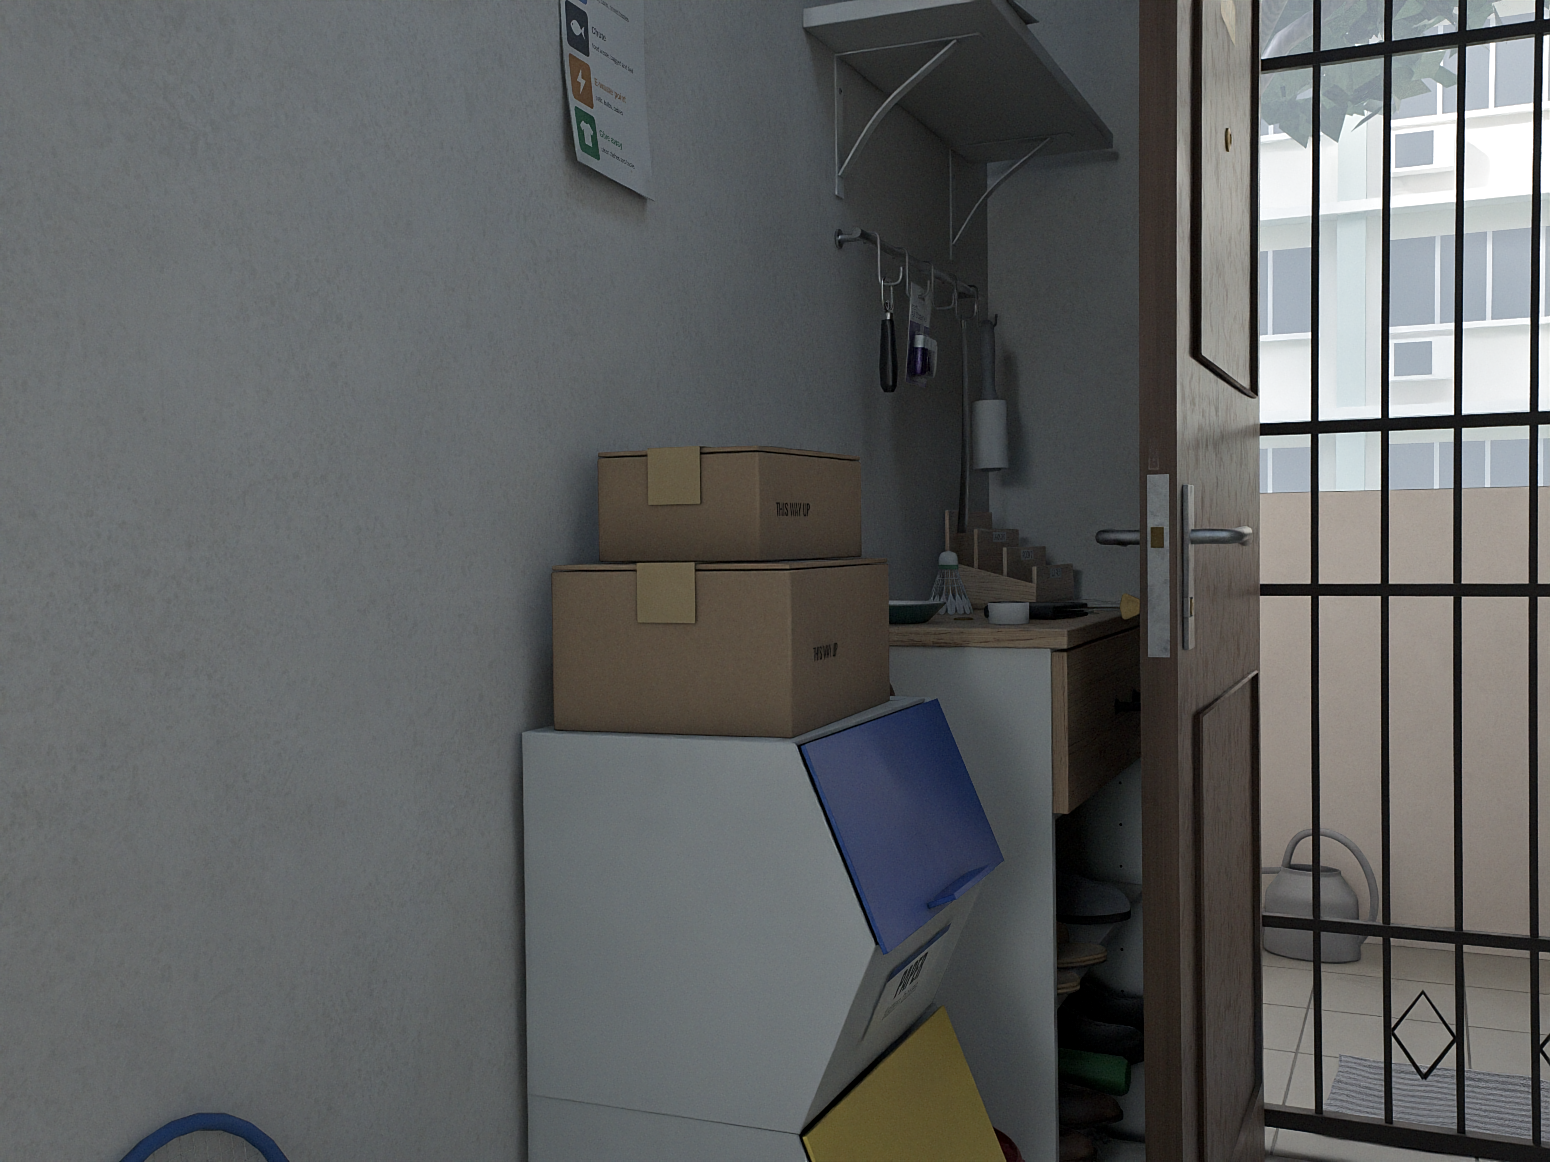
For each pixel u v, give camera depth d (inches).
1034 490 98.75
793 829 44.16
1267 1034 122.42
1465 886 145.79
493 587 46.94
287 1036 38.59
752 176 64.91
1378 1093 108.92
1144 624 63.60
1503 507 143.44
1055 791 67.67
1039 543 98.74
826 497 51.54
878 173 79.74
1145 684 63.67
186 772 35.44
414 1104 43.39
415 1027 43.41
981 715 68.78
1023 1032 68.53
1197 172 66.66
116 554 33.57
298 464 38.89
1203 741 70.20
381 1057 42.02
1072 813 94.49
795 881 44.19
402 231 42.83
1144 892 63.98
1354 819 149.37
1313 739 98.30
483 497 46.45
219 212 36.42
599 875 46.67
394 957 42.51
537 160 49.29
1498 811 144.48
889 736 50.27
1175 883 63.48
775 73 67.19
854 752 47.06
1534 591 93.02
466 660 45.63
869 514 78.52
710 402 61.12
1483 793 144.91
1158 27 62.63
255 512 37.48
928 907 47.26
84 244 32.83
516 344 48.13
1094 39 96.37
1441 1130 96.30
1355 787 149.23
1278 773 151.94
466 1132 45.72
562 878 47.17
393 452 42.43
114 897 33.56
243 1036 37.18
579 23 51.57
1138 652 83.68
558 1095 47.48
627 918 46.35
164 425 34.83
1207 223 71.09
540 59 49.48
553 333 50.16
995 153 93.31
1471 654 144.89
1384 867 96.94
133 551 34.00
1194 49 66.58
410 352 43.14
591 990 46.91
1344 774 149.57
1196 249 66.78
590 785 46.69
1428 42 94.33
